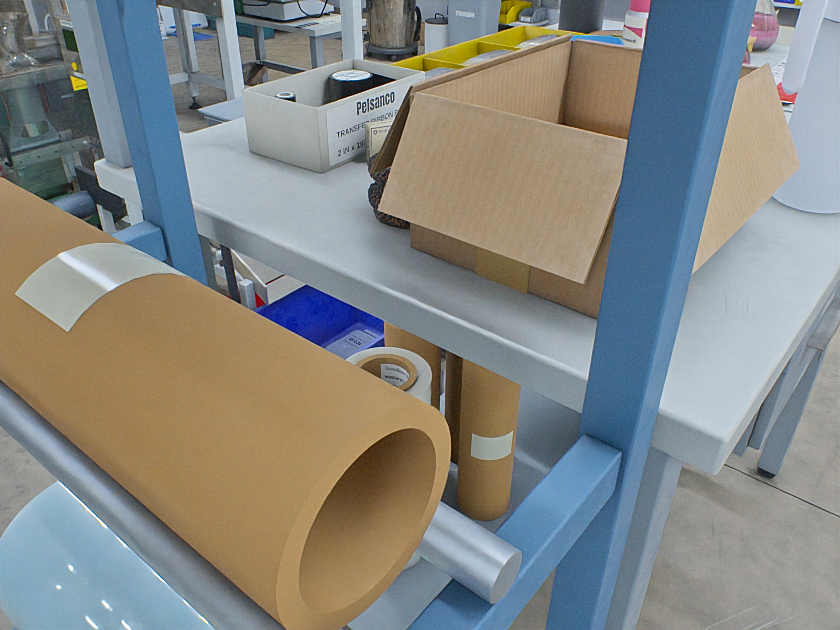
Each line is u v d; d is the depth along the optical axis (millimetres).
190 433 255
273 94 802
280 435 240
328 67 857
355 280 564
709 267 575
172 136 580
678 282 329
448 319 514
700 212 316
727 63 273
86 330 301
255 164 769
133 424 271
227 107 2081
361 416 242
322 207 674
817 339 1095
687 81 276
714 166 308
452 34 4572
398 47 4853
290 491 228
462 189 500
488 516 1245
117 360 285
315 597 269
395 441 301
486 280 557
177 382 268
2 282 339
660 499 513
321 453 232
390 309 551
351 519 309
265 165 767
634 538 542
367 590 282
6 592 549
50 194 2519
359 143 778
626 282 332
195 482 250
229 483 241
